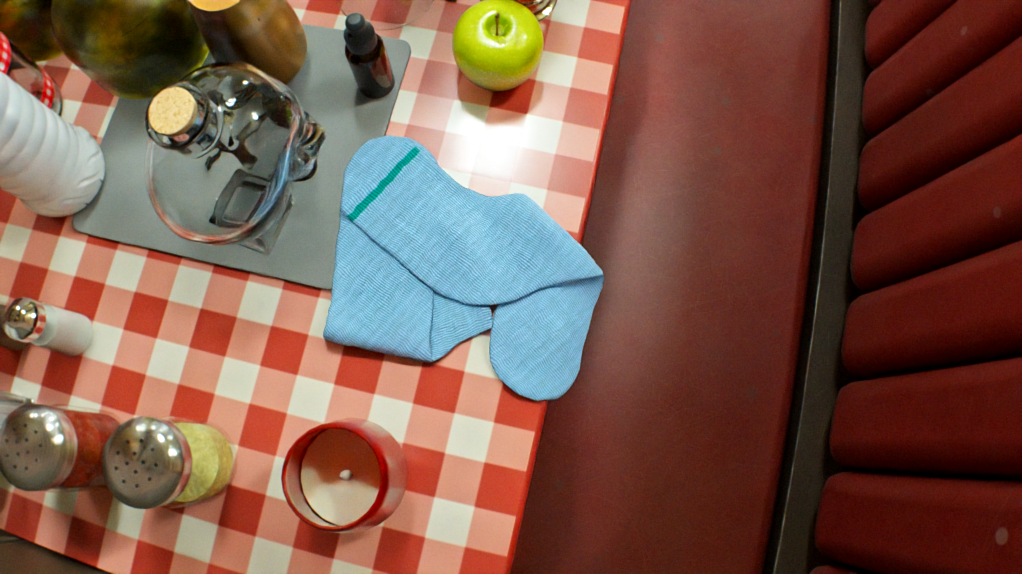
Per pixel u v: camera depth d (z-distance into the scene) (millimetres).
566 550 775
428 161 562
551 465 796
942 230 620
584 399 812
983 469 508
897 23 773
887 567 585
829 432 798
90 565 508
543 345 533
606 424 806
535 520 782
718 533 778
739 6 932
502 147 575
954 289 583
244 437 522
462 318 535
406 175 559
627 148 882
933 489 552
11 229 561
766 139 886
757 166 877
